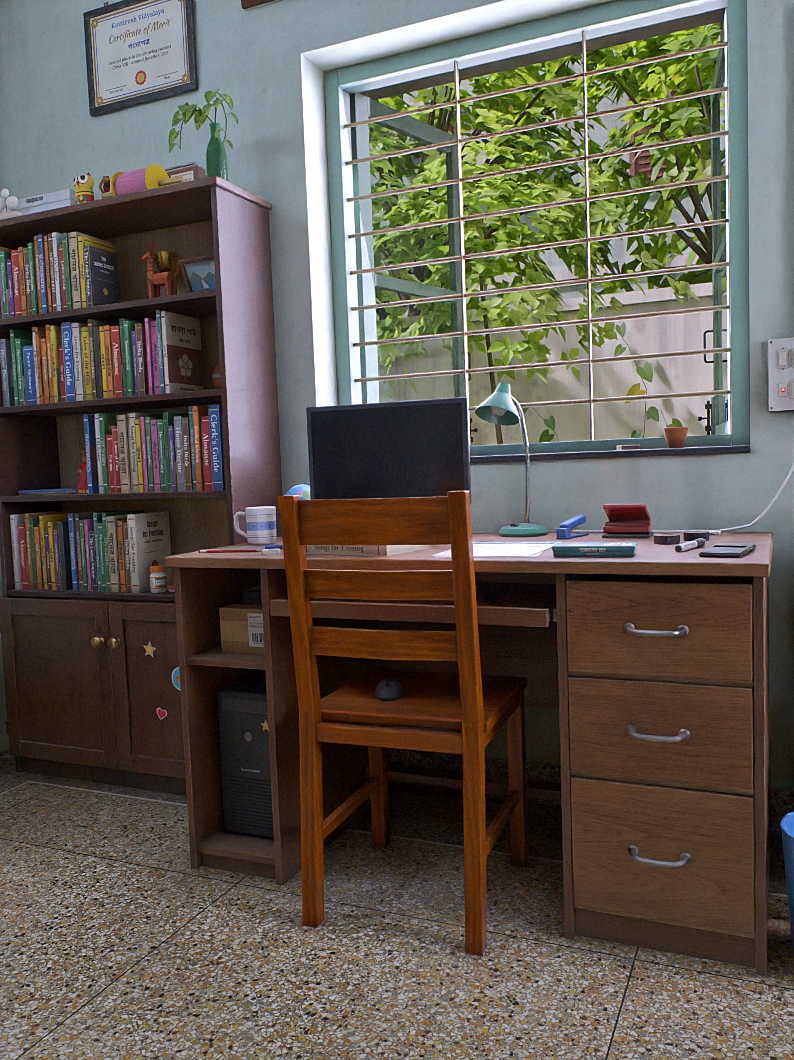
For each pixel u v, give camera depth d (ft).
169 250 8.924
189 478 8.162
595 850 5.524
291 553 5.722
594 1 7.497
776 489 6.892
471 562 5.336
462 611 5.374
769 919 5.800
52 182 9.573
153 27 8.832
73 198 8.783
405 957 5.517
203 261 7.993
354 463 7.462
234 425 7.896
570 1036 4.704
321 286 8.591
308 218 8.360
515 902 6.151
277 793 6.472
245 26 8.447
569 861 5.603
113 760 8.615
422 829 7.436
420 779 7.593
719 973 5.221
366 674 6.965
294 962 5.509
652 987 5.109
